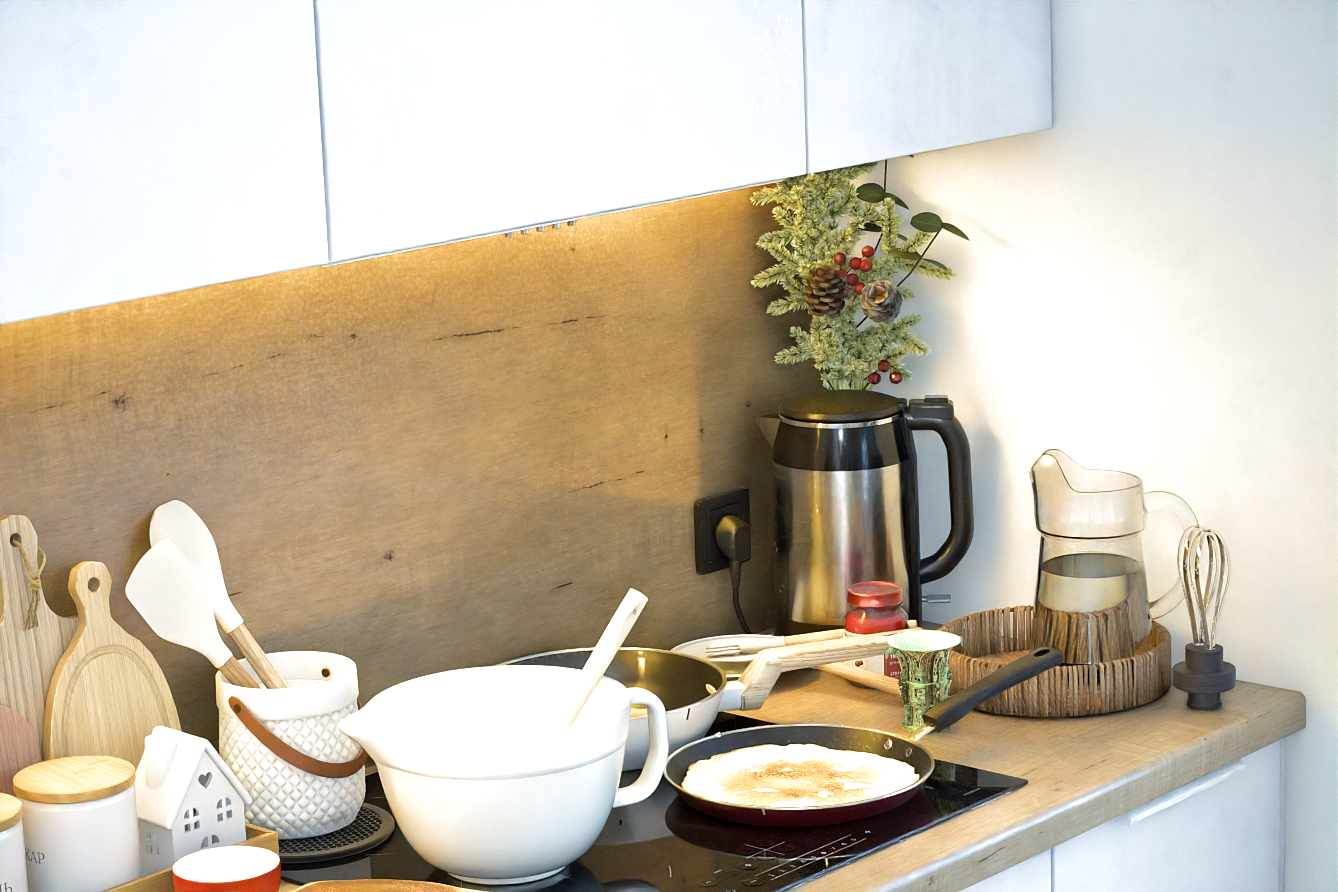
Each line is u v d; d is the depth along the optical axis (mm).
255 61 2433
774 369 3408
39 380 2679
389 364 2982
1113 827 2960
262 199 2454
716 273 3319
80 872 2586
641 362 3247
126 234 2359
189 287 2410
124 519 2765
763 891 2648
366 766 3019
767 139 2899
